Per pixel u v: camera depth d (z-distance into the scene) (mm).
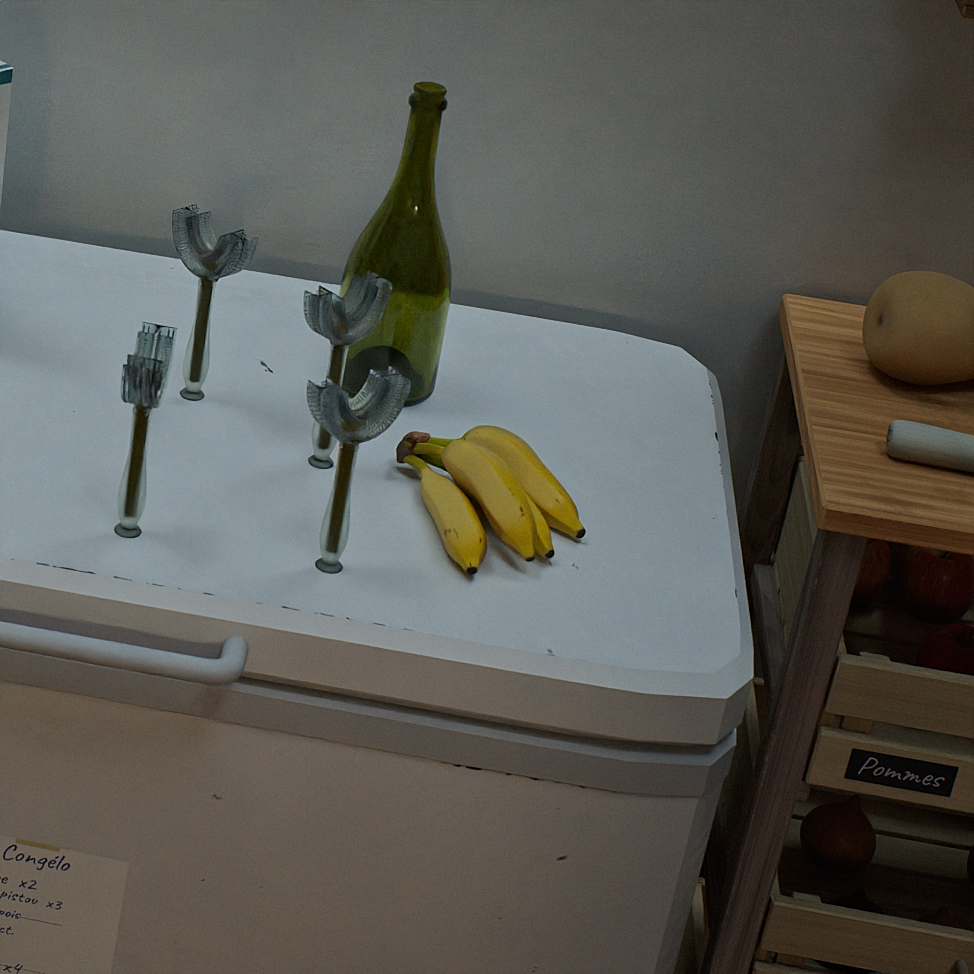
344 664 1895
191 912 2021
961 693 2114
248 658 1908
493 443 2065
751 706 2526
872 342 2255
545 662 1874
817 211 2391
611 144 2398
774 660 2351
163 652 1872
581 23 2353
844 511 2049
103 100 2468
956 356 2214
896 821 2563
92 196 2513
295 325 2328
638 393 2273
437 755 1915
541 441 2173
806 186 2382
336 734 1923
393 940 1999
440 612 1913
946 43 2302
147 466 2068
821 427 2172
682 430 2217
